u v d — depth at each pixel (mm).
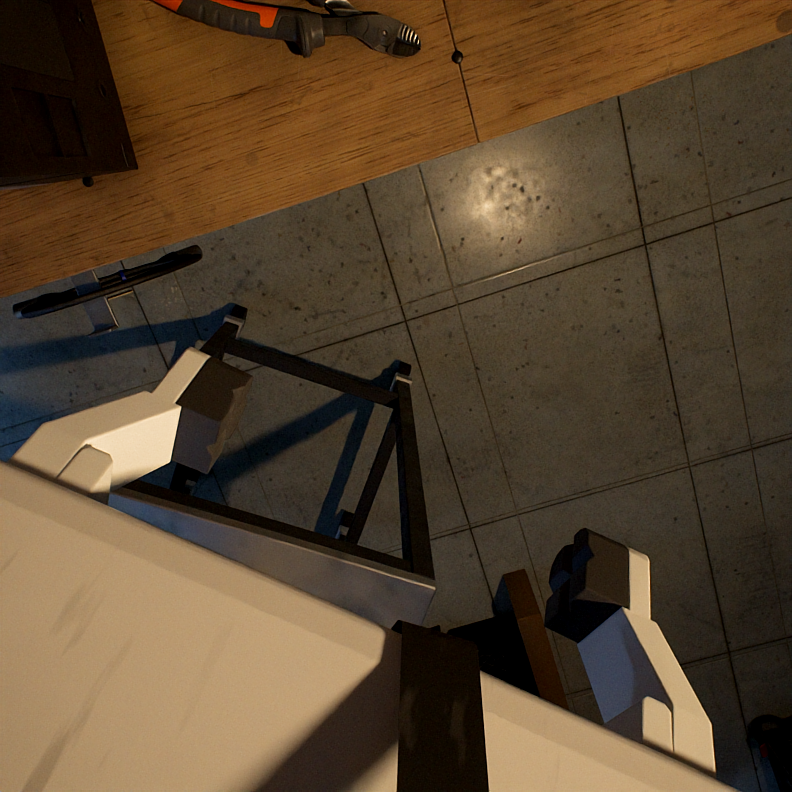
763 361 1531
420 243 1434
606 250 1449
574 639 157
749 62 1352
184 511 721
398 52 535
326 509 1610
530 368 1521
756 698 1798
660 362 1525
